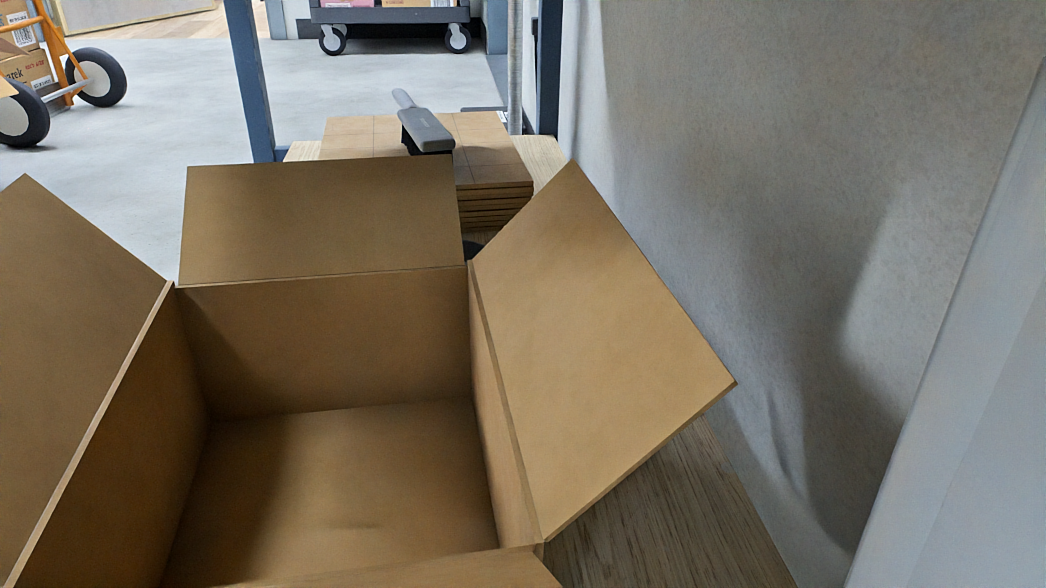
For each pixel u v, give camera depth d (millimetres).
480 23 3653
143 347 478
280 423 619
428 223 602
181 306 559
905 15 407
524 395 414
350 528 518
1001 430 105
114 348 455
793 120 539
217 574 482
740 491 559
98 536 391
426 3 3218
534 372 420
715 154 693
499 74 2947
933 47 386
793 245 549
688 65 753
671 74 807
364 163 623
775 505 604
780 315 577
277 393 616
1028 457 101
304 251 578
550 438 373
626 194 1026
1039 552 101
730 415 690
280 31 3565
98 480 397
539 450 374
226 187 597
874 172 443
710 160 706
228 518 525
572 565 496
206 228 578
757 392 627
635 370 354
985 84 351
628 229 1025
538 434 383
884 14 425
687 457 592
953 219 377
